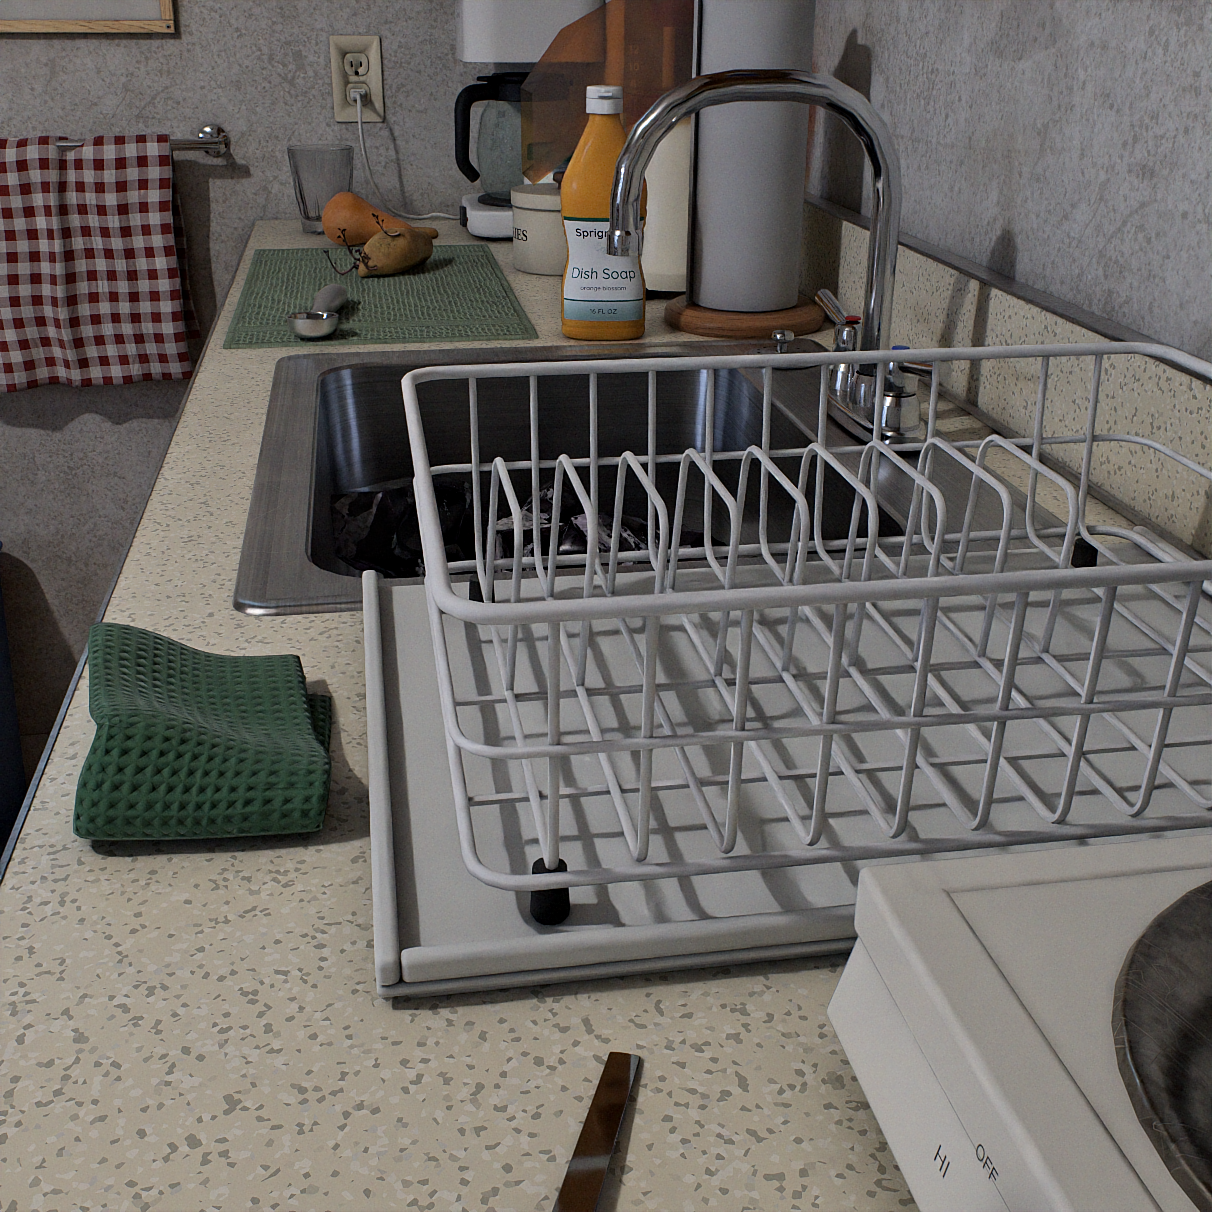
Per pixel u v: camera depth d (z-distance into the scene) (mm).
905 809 473
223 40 1918
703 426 1283
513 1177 385
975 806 547
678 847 520
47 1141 396
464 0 1738
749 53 1250
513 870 505
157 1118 405
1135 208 892
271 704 603
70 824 547
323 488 1025
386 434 1251
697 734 444
